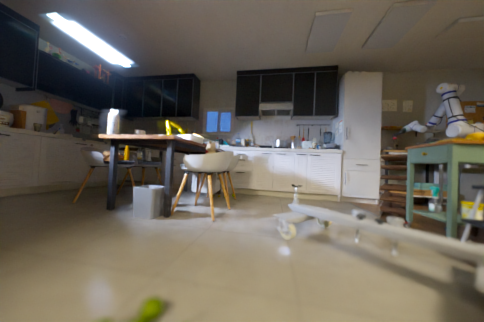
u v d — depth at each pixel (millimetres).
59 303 599
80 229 1231
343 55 2811
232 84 3775
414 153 1548
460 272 908
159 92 3708
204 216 1673
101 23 2383
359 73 2814
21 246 963
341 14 2018
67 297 627
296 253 1029
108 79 3549
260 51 2808
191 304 621
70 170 2723
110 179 1713
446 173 2959
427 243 816
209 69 3411
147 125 4124
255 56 2942
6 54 2187
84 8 2157
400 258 1028
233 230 1347
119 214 1612
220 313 589
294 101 3188
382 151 2749
